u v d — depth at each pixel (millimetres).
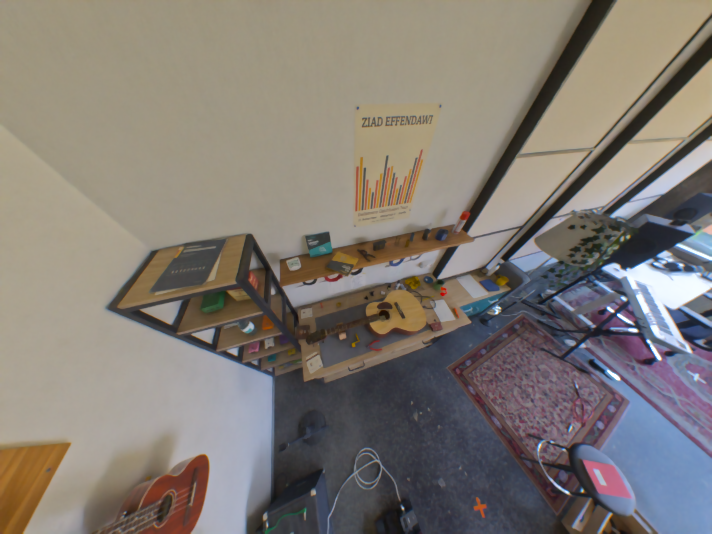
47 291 452
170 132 536
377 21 497
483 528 1199
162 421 670
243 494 1008
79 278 524
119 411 547
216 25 423
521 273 1779
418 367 1947
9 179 422
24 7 329
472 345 2108
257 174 698
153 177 604
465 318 1448
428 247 1133
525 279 1735
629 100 882
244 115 561
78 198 560
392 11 490
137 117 492
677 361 1924
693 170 1819
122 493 503
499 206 1234
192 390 840
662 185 1858
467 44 591
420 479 1371
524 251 2033
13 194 425
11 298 392
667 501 1242
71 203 540
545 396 1734
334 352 1266
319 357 1245
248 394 1318
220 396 1020
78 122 463
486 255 1791
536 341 2124
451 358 2008
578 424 1576
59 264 486
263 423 1436
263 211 818
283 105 572
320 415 1647
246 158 648
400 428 1590
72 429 440
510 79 711
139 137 523
